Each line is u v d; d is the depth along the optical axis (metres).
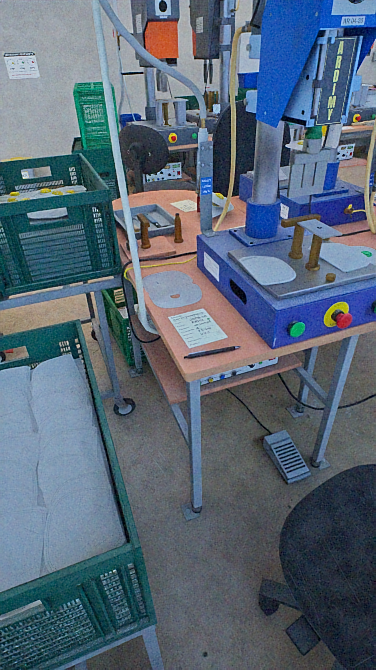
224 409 1.748
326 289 0.912
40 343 0.962
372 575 0.760
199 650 1.050
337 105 0.788
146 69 3.186
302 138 4.937
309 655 1.033
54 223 1.189
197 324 1.004
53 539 0.619
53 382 0.908
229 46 3.145
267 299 0.885
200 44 3.321
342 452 1.543
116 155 0.891
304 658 1.029
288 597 1.054
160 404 1.786
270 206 1.073
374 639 0.680
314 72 0.739
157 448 1.589
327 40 0.695
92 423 0.831
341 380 1.217
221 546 1.267
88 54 3.981
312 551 0.801
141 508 1.382
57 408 0.845
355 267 0.956
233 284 1.154
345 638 0.686
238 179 2.113
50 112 4.142
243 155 2.051
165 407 1.770
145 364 2.019
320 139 0.844
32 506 0.667
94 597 0.573
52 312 2.459
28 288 1.271
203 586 1.175
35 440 0.777
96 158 3.012
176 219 1.390
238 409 1.746
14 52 3.770
